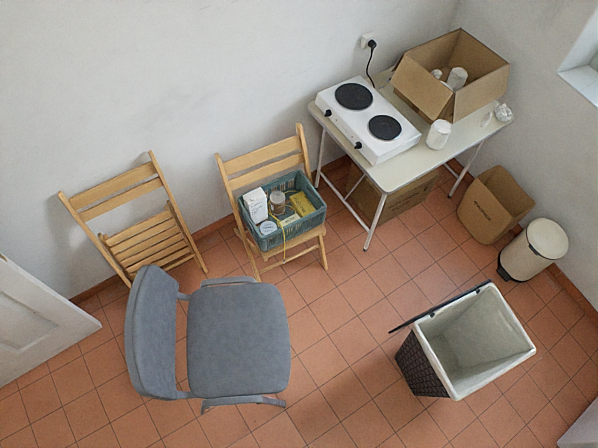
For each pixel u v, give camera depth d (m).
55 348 1.920
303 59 1.676
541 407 1.896
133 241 1.823
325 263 2.230
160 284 1.465
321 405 1.908
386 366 2.006
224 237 2.353
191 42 1.304
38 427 1.798
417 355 1.641
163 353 1.412
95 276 2.038
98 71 1.188
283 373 1.553
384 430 1.853
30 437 1.771
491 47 1.918
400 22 1.827
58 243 1.681
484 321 1.723
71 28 1.031
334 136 1.788
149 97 1.384
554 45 1.614
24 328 1.636
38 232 1.558
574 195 1.899
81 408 1.858
